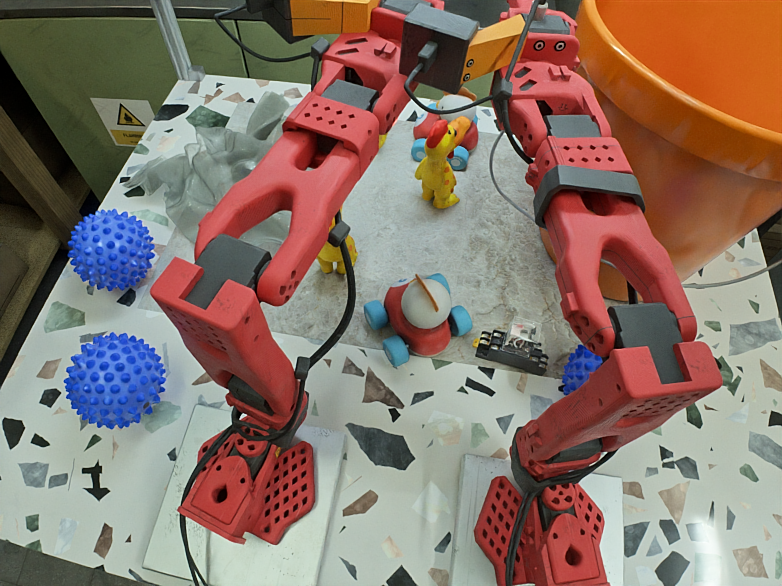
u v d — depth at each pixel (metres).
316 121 0.283
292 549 0.395
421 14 0.283
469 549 0.398
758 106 0.455
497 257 0.566
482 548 0.390
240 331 0.227
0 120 1.041
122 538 0.409
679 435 0.466
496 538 0.387
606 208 0.277
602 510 0.414
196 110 0.684
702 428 0.470
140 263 0.502
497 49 0.298
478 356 0.501
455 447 0.458
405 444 0.459
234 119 0.674
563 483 0.345
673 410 0.237
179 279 0.231
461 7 0.849
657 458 0.455
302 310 0.526
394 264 0.558
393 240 0.574
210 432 0.441
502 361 0.493
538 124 0.292
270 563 0.389
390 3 0.323
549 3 0.869
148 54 0.935
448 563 0.408
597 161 0.277
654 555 0.411
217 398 0.476
